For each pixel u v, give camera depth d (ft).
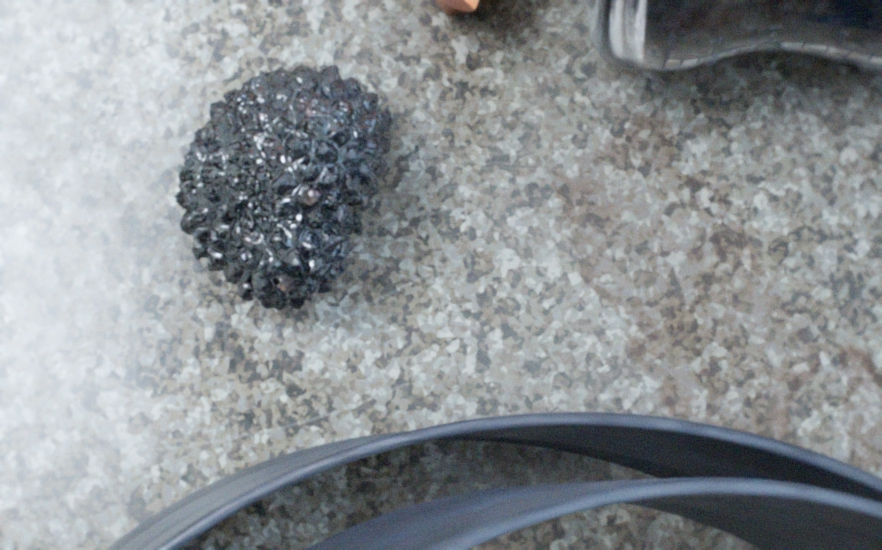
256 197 1.161
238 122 1.184
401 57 1.296
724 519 1.055
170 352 1.274
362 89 1.294
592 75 1.289
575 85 1.289
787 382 1.256
